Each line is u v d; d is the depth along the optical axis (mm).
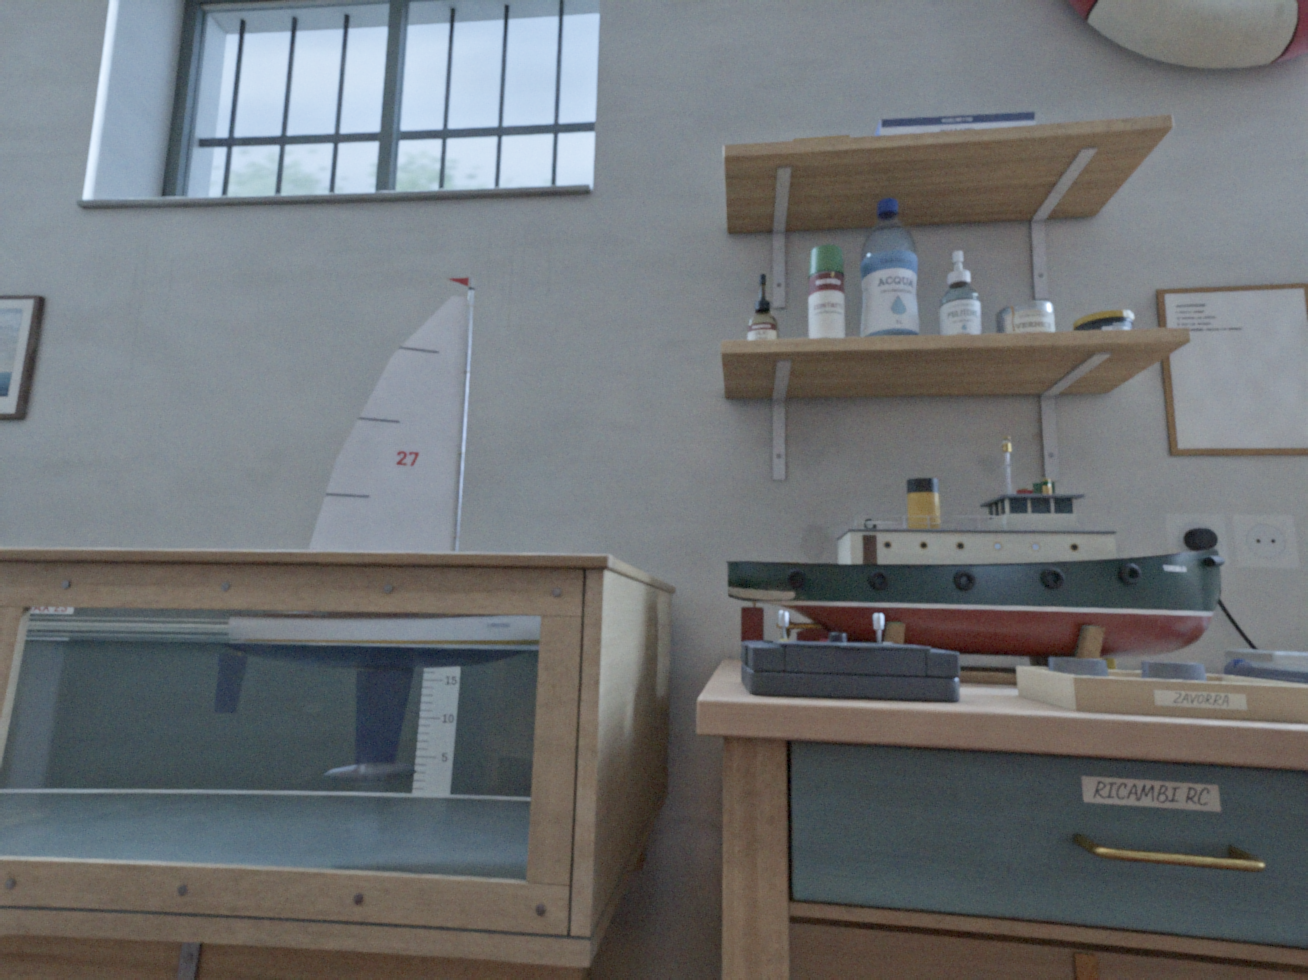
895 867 562
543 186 1342
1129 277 1205
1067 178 1119
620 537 1230
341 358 1347
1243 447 1138
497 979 638
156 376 1384
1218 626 1104
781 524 1203
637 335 1288
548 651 610
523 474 1269
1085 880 547
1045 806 558
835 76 1326
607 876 637
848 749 580
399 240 1374
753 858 575
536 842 586
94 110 1499
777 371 1092
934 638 819
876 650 601
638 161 1344
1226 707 555
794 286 1269
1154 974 765
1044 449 1169
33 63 1534
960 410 1200
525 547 1247
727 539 1209
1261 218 1197
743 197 1186
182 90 1693
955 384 1146
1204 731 527
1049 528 862
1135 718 536
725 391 1206
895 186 1150
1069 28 1289
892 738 550
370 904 593
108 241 1445
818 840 571
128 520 1340
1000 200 1184
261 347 1369
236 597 650
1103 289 1207
